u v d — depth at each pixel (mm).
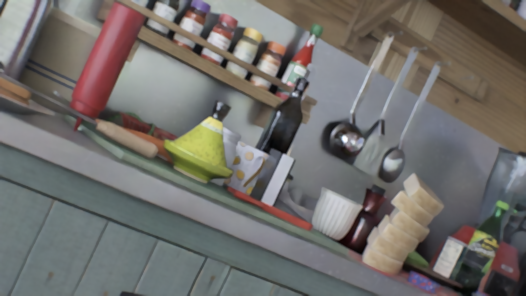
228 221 1328
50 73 1605
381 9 1996
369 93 2126
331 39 2067
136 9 1736
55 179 1221
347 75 2086
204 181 1426
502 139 2383
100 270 1281
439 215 2313
